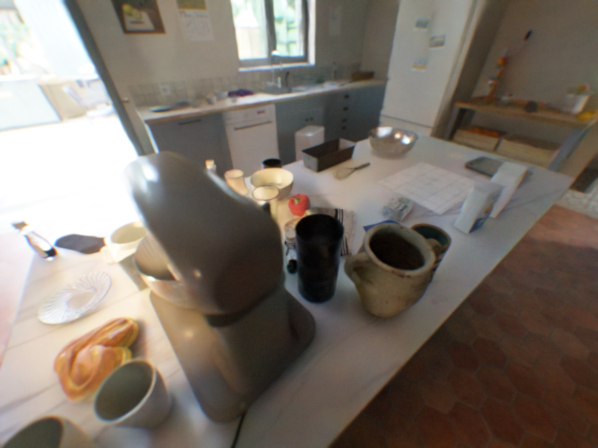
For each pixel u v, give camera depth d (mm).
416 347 475
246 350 326
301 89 2842
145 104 2325
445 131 2660
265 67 2872
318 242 564
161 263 516
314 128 2727
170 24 2145
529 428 1044
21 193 2771
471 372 1221
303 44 3111
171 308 513
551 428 1043
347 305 552
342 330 506
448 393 1151
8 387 433
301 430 378
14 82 4474
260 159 2743
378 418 1081
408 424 1063
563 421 1061
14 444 300
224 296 240
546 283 1643
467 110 2546
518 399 1127
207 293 228
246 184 1020
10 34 9369
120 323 485
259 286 276
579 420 1062
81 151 3804
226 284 234
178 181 318
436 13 2064
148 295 584
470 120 2685
